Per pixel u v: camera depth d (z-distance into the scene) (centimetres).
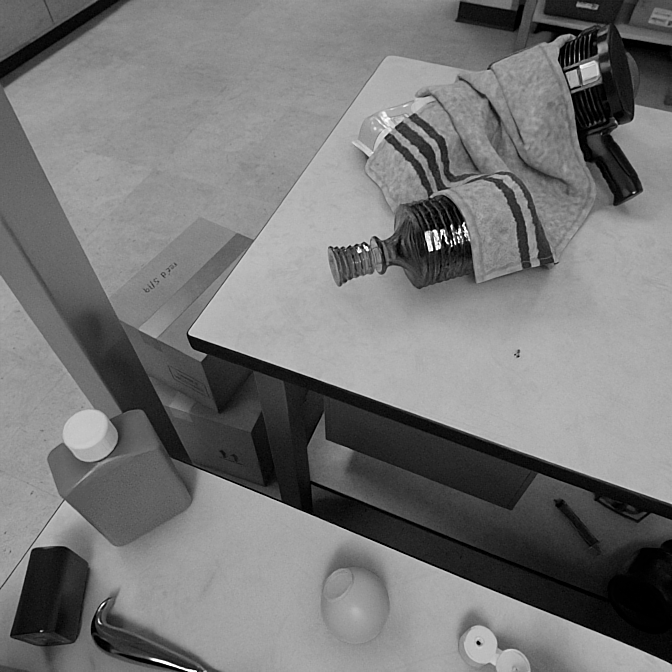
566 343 66.9
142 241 194.1
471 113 80.0
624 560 110.0
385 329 68.1
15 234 44.6
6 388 157.2
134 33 289.5
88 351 57.5
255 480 138.3
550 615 48.7
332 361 65.1
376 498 117.5
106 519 46.8
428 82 103.8
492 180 67.8
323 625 48.2
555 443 58.8
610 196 83.8
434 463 106.3
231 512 54.2
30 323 171.5
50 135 232.9
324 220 80.5
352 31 291.2
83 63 270.2
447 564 128.6
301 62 271.1
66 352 59.1
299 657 46.7
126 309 110.4
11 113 40.9
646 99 252.2
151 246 192.6
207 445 130.4
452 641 47.5
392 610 48.9
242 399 120.8
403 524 134.1
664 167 88.3
